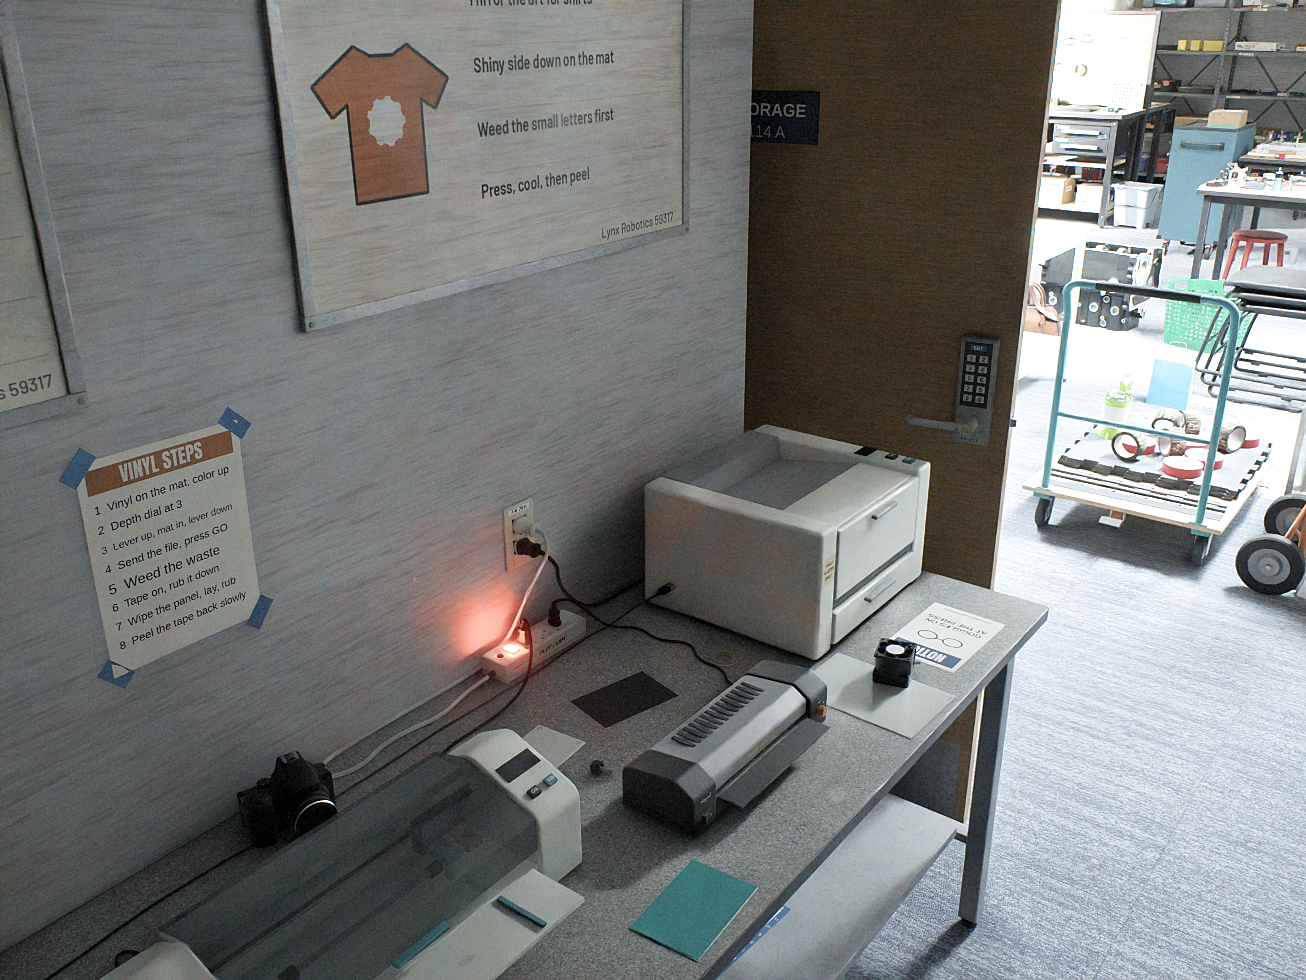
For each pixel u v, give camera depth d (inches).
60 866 57.55
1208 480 151.66
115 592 56.51
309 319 61.37
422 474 71.00
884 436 97.96
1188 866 103.51
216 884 60.08
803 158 92.97
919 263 91.62
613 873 60.61
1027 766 117.08
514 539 78.88
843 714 73.86
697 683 77.32
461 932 54.16
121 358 54.09
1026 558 160.21
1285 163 314.84
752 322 99.90
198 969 46.87
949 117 86.86
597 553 87.09
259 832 62.09
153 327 55.00
